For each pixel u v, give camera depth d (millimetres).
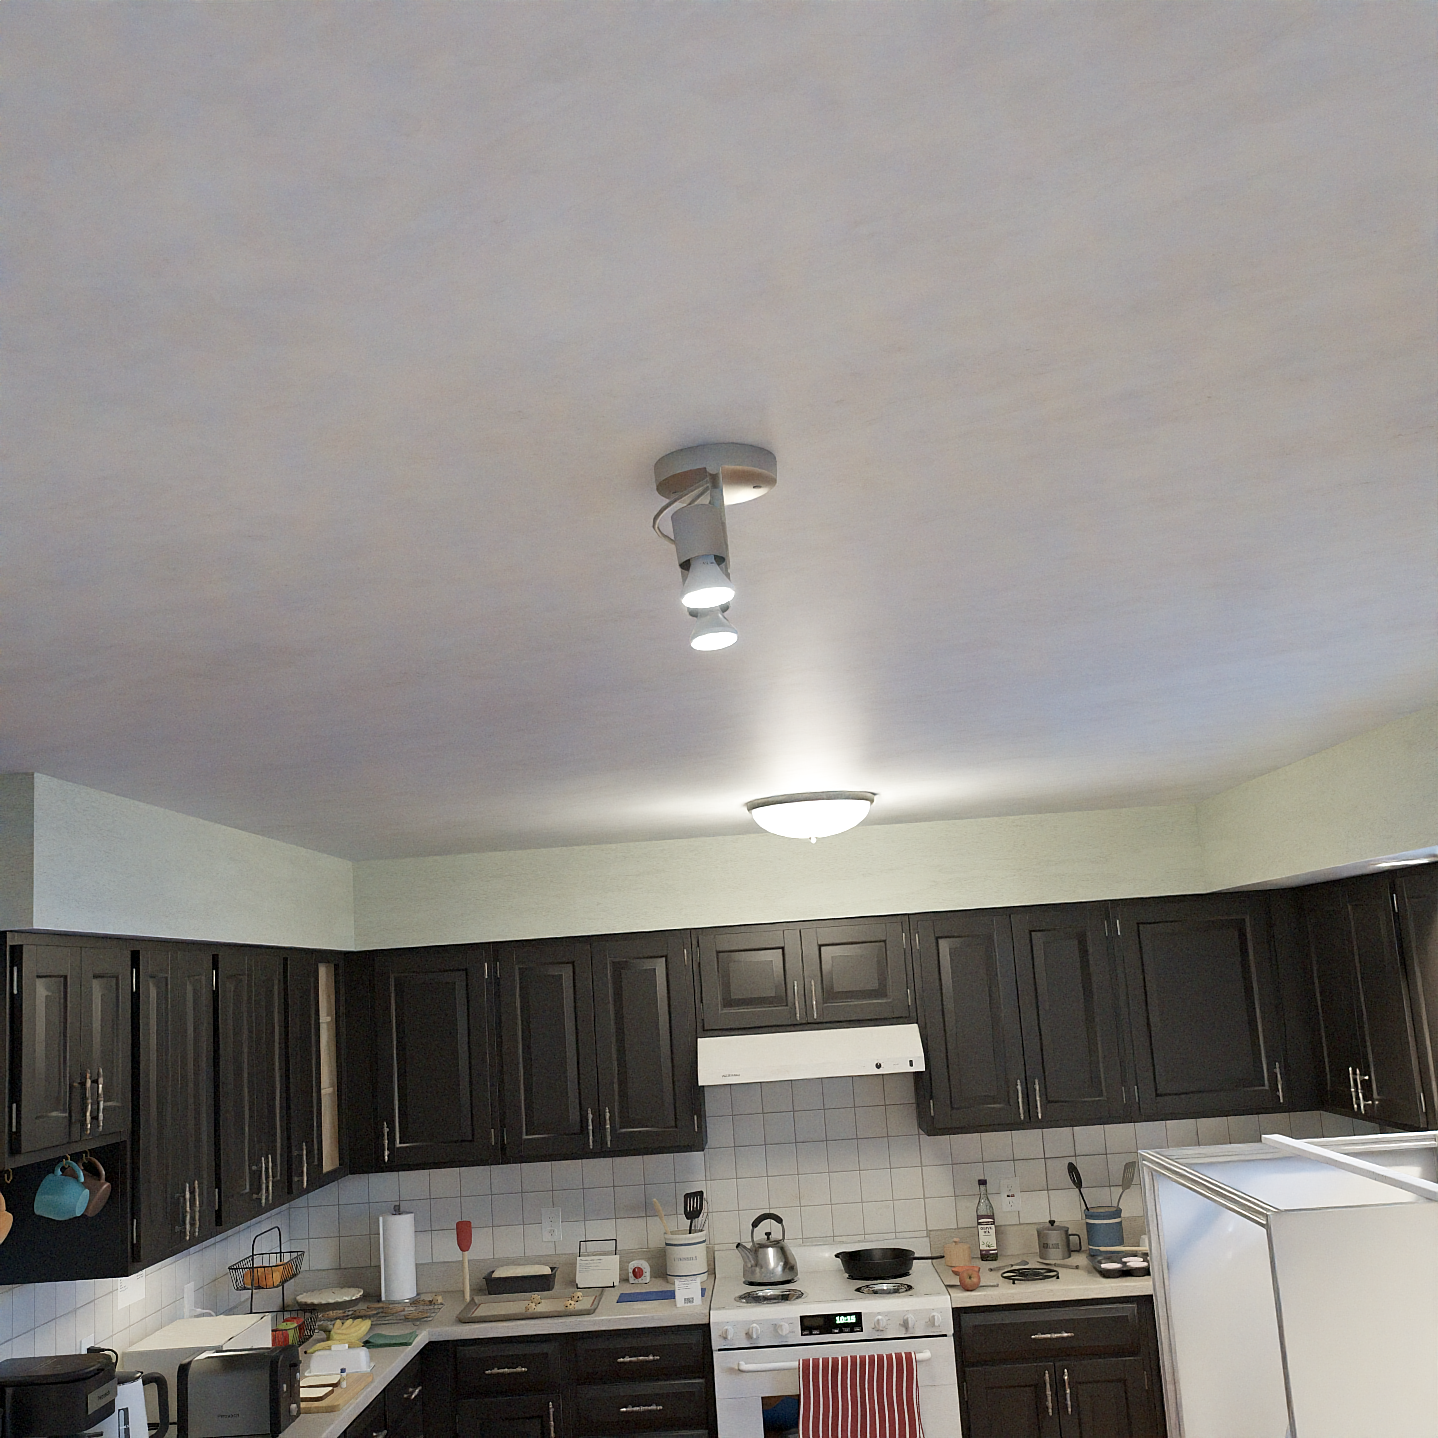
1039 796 4866
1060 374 1373
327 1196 5647
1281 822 4559
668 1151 5346
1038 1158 5605
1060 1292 4926
